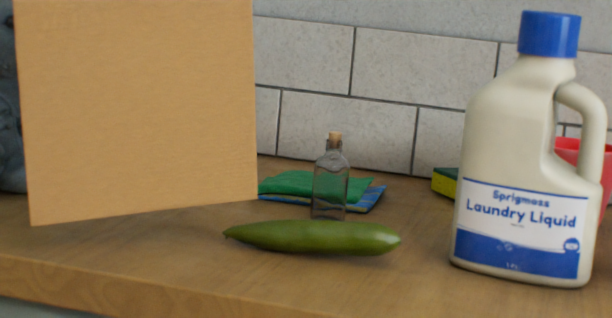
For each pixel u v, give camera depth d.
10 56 1.139
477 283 0.987
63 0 0.883
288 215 1.178
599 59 1.362
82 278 0.924
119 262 0.950
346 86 1.461
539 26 0.971
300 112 1.485
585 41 1.373
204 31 0.929
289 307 0.875
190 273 0.937
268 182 1.274
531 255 0.990
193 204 0.963
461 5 1.410
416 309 0.896
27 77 0.886
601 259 1.114
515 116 0.978
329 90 1.469
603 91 1.367
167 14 0.915
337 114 1.471
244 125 0.961
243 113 0.958
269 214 1.175
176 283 0.906
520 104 0.978
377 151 1.463
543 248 0.986
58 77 0.895
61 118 0.903
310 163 1.487
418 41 1.424
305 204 1.230
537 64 0.978
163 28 0.916
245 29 0.940
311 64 1.470
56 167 0.912
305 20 1.467
